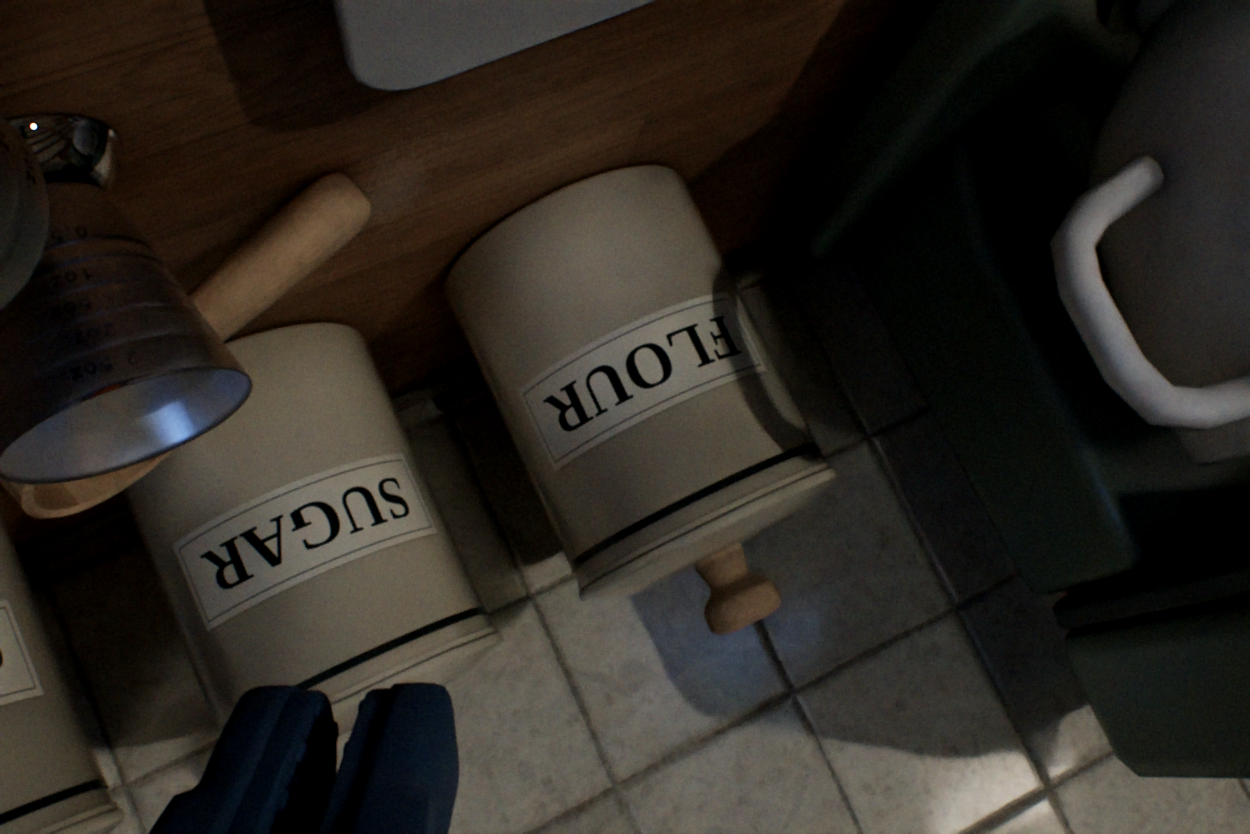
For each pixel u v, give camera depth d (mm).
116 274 258
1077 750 634
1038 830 620
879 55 470
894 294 578
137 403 295
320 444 435
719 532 423
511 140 388
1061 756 632
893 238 562
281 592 417
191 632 433
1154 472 505
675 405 430
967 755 623
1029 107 499
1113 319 339
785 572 630
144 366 248
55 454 282
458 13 268
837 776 608
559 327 438
